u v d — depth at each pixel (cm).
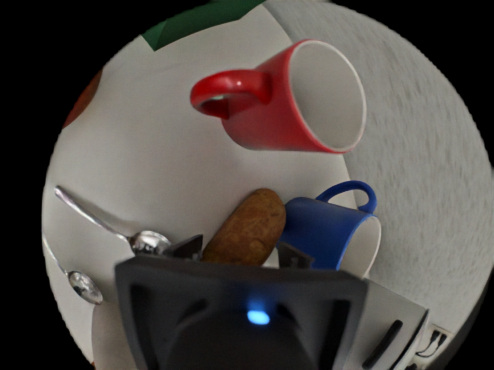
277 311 6.7
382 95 15.5
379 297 27.0
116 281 5.4
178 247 9.2
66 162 7.9
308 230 17.5
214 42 11.8
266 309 6.4
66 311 8.9
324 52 9.1
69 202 8.9
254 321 5.7
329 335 8.1
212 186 16.8
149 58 9.3
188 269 6.4
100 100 8.2
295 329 6.6
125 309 5.5
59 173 7.6
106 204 11.6
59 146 6.5
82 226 10.4
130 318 5.5
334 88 12.5
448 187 15.9
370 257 19.4
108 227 11.2
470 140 9.2
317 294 6.6
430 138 14.4
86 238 10.9
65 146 7.2
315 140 9.6
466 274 18.6
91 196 10.5
